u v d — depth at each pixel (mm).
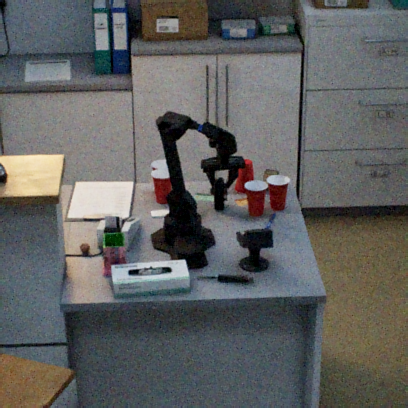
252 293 3255
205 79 4963
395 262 4933
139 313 3469
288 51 4927
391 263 4925
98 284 3306
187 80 4960
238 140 5109
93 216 3695
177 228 3476
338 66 4981
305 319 3515
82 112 5001
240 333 3525
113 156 5109
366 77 5013
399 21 4900
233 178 3709
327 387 4070
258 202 3684
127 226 3493
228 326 3511
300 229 3629
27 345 3392
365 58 4971
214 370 3585
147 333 3505
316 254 5004
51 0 5222
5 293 3305
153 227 3646
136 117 5027
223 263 3422
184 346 3536
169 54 4900
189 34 4979
